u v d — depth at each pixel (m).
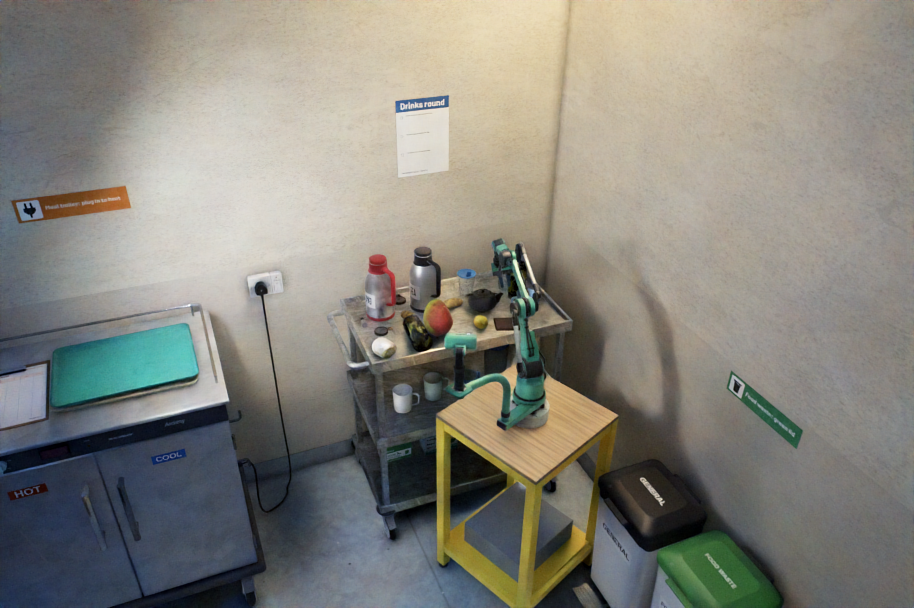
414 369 3.166
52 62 2.189
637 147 2.519
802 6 1.784
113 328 2.590
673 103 2.298
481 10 2.619
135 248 2.566
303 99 2.533
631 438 2.939
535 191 3.104
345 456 3.436
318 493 3.243
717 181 2.183
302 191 2.700
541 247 3.269
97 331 2.573
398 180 2.829
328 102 2.572
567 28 2.782
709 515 2.551
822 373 1.953
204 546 2.543
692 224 2.328
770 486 2.230
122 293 2.629
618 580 2.616
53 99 2.239
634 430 2.905
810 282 1.930
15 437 2.111
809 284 1.934
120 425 2.164
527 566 2.464
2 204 2.330
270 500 3.205
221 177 2.558
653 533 2.360
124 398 2.254
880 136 1.659
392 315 2.843
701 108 2.185
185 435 2.283
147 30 2.244
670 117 2.325
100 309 2.627
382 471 2.865
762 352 2.148
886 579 1.890
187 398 2.269
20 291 2.487
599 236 2.863
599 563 2.735
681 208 2.363
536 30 2.740
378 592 2.817
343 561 2.937
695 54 2.163
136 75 2.294
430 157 2.831
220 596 2.793
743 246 2.135
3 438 2.106
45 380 2.329
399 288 2.997
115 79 2.277
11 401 2.239
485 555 2.773
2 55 2.132
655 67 2.345
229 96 2.433
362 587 2.835
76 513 2.271
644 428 2.833
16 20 2.103
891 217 1.673
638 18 2.376
